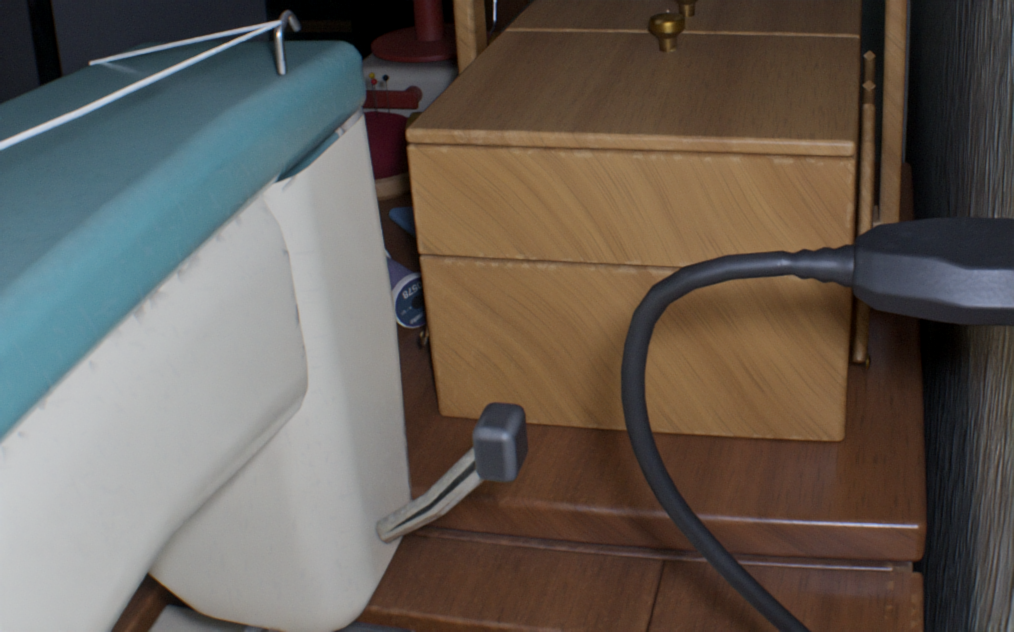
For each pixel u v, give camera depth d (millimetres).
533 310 500
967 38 619
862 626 427
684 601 443
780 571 458
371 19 3481
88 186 216
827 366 491
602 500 470
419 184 487
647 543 469
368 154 318
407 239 694
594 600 444
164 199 220
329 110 299
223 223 244
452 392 520
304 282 284
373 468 323
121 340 207
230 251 249
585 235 485
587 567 462
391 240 693
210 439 234
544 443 507
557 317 499
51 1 1307
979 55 550
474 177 482
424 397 540
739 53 562
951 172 710
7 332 171
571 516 469
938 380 741
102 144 237
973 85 579
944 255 257
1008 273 252
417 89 911
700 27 603
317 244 287
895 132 589
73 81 285
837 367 491
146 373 211
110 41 1401
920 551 455
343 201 301
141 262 211
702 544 300
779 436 506
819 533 457
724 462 493
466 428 517
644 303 279
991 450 434
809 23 606
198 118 251
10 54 1343
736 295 485
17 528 166
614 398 509
